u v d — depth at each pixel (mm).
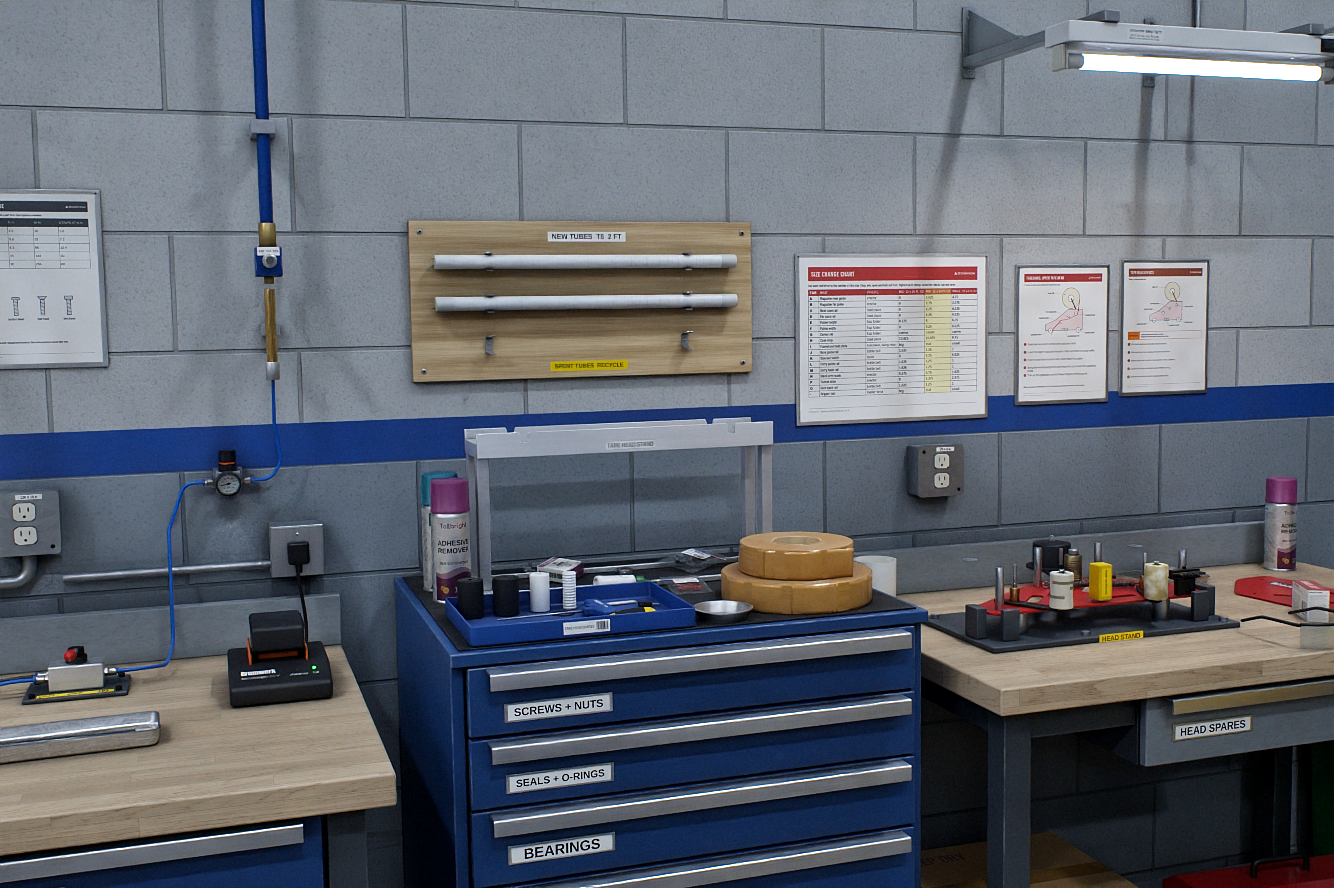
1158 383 2994
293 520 2433
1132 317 2959
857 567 2244
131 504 2344
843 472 2772
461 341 2491
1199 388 3030
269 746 1862
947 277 2808
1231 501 3088
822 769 2111
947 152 2790
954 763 2910
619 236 2570
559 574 2384
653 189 2597
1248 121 3021
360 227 2430
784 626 2072
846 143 2717
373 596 2489
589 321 2565
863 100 2721
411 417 2485
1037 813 2987
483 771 1940
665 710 2021
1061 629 2423
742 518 2530
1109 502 2983
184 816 1669
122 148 2295
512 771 1953
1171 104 2953
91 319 2297
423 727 2209
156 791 1692
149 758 1819
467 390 2514
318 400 2430
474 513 2353
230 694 2041
